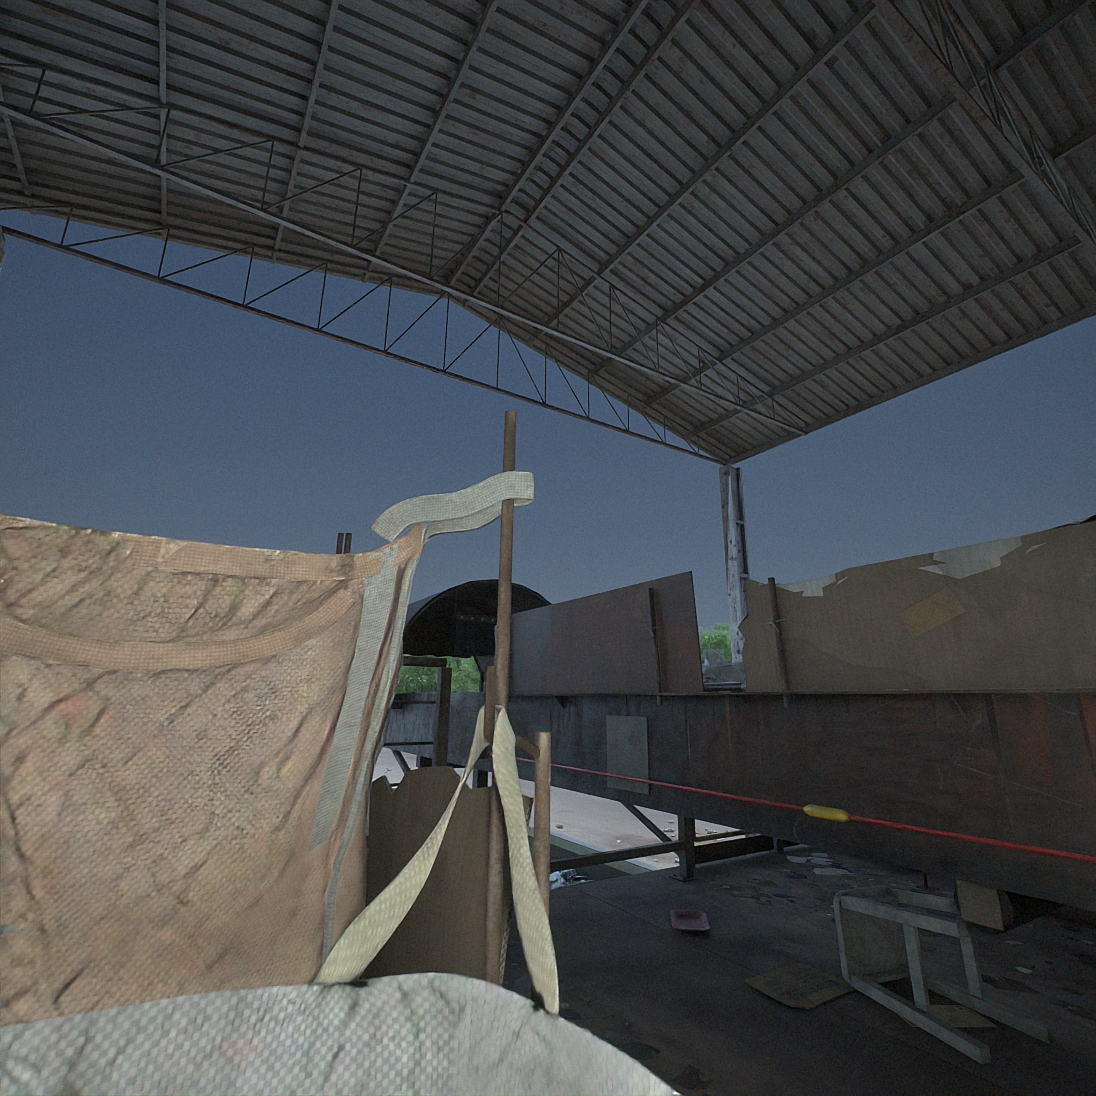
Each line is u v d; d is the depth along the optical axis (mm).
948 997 1703
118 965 425
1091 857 774
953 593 965
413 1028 363
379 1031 358
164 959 439
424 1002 366
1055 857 841
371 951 373
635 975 1836
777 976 1822
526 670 2102
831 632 1139
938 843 968
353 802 575
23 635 450
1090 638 815
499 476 626
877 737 1076
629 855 2709
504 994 354
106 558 488
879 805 1055
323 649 566
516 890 392
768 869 3040
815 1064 1391
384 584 614
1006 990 1766
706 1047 1455
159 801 463
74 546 478
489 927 519
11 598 454
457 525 668
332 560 587
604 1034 1506
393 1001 364
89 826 439
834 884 2797
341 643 574
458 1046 363
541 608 2055
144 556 499
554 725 1972
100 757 453
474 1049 359
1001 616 906
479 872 615
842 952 1787
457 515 621
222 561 529
